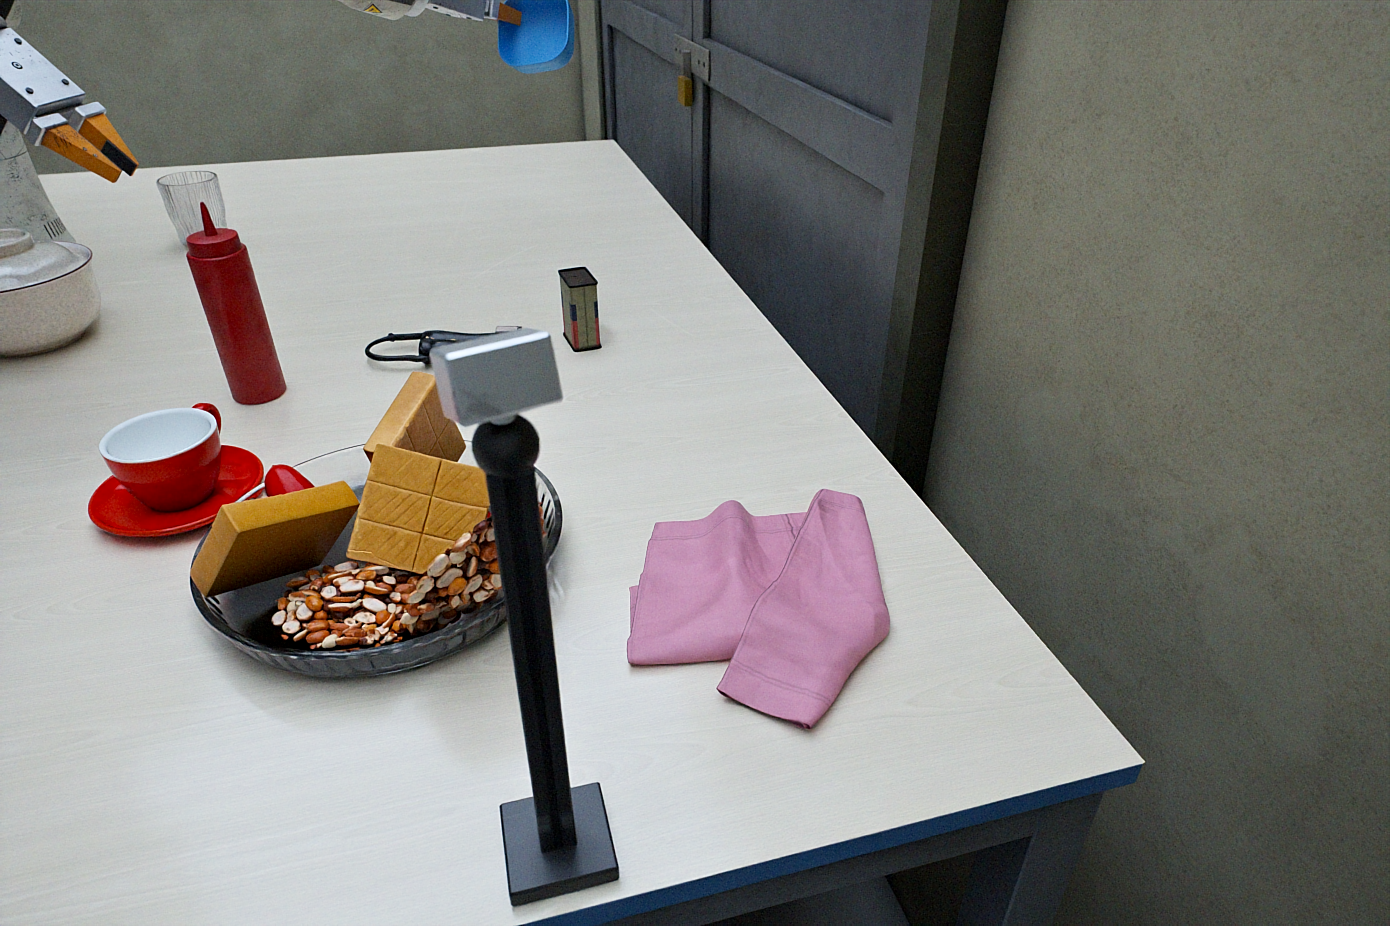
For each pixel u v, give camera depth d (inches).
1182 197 25.75
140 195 62.45
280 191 63.38
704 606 26.10
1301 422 23.17
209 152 106.98
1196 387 26.30
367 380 39.14
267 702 23.67
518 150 73.48
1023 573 36.27
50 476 32.70
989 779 21.69
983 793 21.35
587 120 115.10
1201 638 27.59
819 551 28.16
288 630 24.03
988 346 36.24
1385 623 21.79
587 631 25.97
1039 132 31.28
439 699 23.77
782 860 20.03
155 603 26.92
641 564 28.55
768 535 29.70
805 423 36.11
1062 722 23.18
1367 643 22.32
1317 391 22.60
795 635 24.23
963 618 26.48
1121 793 32.40
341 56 105.64
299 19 102.53
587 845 19.64
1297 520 23.71
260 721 23.13
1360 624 22.43
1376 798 22.72
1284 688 24.91
